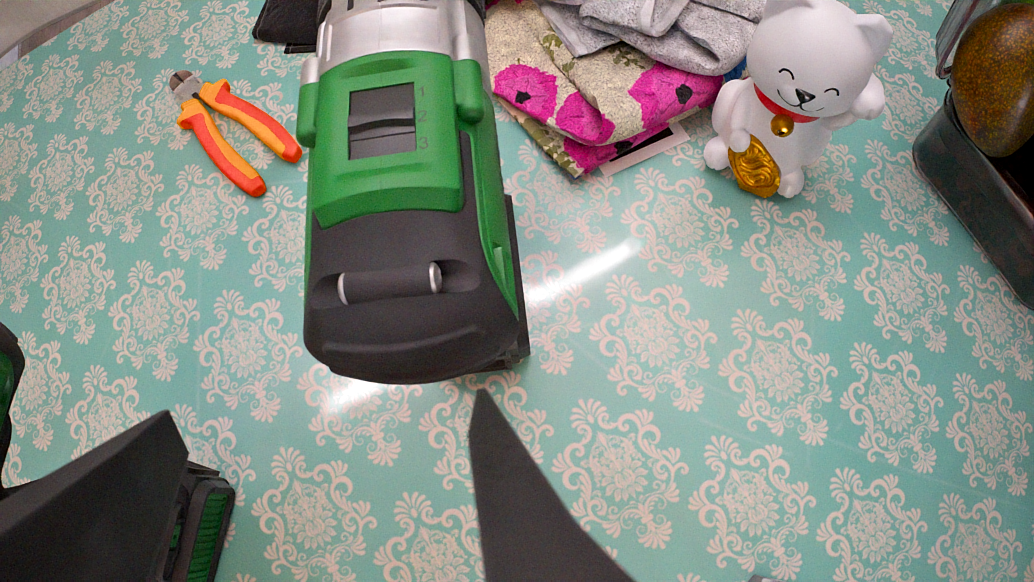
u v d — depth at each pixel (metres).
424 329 0.133
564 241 0.376
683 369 0.346
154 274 0.378
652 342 0.352
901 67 0.420
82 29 0.469
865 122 0.402
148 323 0.366
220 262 0.379
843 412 0.333
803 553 0.308
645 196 0.385
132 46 0.454
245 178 0.385
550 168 0.393
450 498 0.326
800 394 0.338
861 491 0.317
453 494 0.327
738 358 0.347
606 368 0.348
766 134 0.335
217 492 0.304
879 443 0.326
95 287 0.377
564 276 0.368
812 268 0.365
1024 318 0.347
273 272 0.375
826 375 0.341
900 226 0.373
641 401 0.341
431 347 0.134
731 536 0.313
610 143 0.369
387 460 0.334
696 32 0.360
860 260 0.365
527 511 0.059
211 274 0.376
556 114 0.379
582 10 0.367
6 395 0.162
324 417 0.343
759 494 0.320
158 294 0.373
